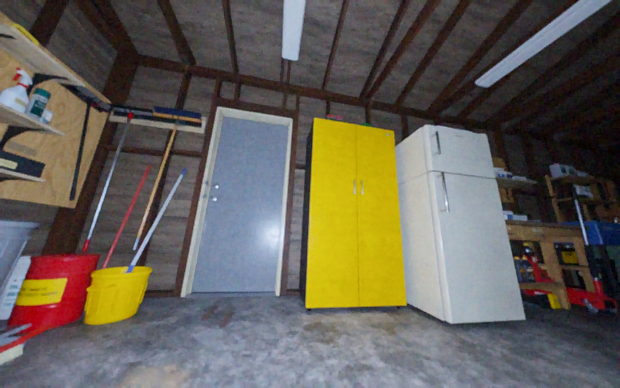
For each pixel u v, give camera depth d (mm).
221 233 1942
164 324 1159
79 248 1672
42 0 1391
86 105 1663
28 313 1015
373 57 2332
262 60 2345
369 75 2487
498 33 2045
